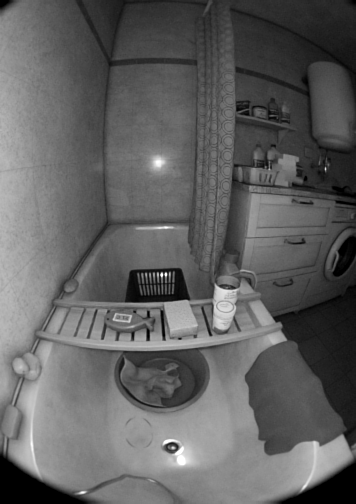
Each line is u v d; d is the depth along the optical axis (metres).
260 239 0.836
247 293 0.612
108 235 1.090
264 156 1.171
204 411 0.477
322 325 0.984
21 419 0.111
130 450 0.282
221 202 0.730
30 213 0.405
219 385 0.593
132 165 1.184
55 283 0.527
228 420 0.423
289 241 0.839
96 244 0.962
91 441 0.242
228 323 0.416
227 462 0.229
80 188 0.781
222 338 0.410
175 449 0.307
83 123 0.715
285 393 0.265
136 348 0.383
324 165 1.310
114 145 1.117
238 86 1.048
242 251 0.866
